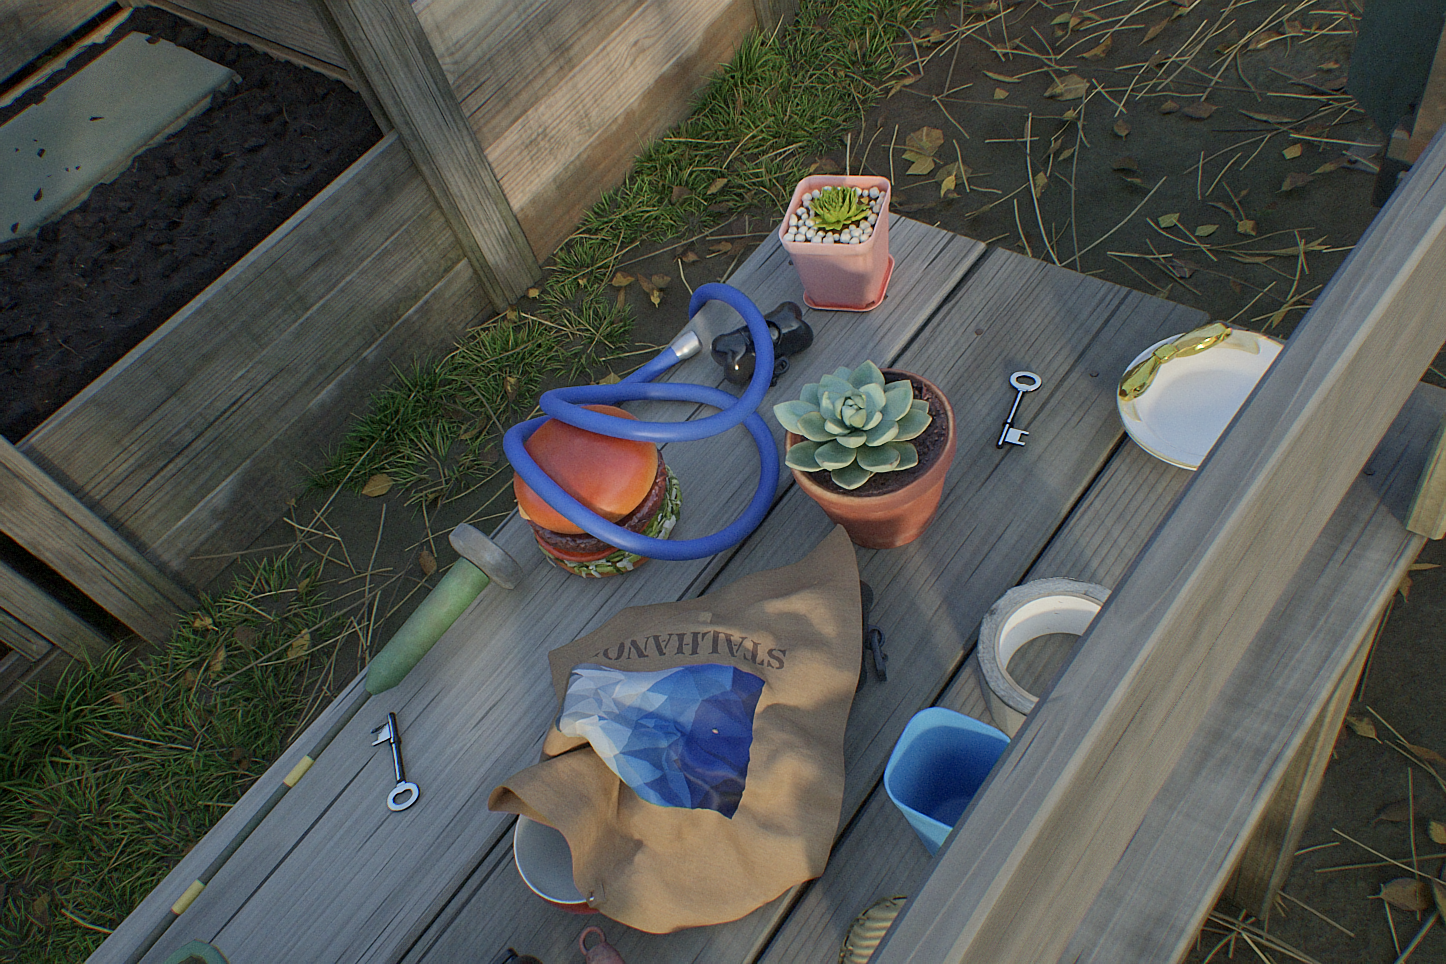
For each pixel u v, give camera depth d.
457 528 0.908
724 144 2.517
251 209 2.016
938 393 0.834
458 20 2.070
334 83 2.170
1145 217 2.124
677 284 2.316
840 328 1.016
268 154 2.102
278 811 0.871
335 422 2.205
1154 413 0.882
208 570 2.129
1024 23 2.518
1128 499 0.853
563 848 0.785
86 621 2.126
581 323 2.313
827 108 2.512
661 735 0.729
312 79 2.201
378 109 2.048
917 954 0.342
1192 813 0.720
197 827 1.850
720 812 0.742
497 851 0.811
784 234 0.986
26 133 2.278
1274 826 1.225
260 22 2.215
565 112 2.332
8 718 1.983
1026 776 0.363
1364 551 0.791
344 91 2.161
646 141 2.537
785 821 0.733
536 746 0.850
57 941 1.797
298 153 2.069
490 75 2.164
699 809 0.736
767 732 0.745
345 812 0.857
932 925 0.345
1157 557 0.396
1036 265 1.004
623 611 0.881
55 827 1.917
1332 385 0.422
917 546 0.871
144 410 1.917
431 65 2.032
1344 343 0.427
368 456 2.220
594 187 2.472
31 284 2.022
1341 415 0.459
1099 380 0.920
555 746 0.736
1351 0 2.300
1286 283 1.967
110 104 2.279
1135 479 0.861
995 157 2.307
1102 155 2.239
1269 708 0.746
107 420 1.879
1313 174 2.088
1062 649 0.798
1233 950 1.425
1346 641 0.760
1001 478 0.888
